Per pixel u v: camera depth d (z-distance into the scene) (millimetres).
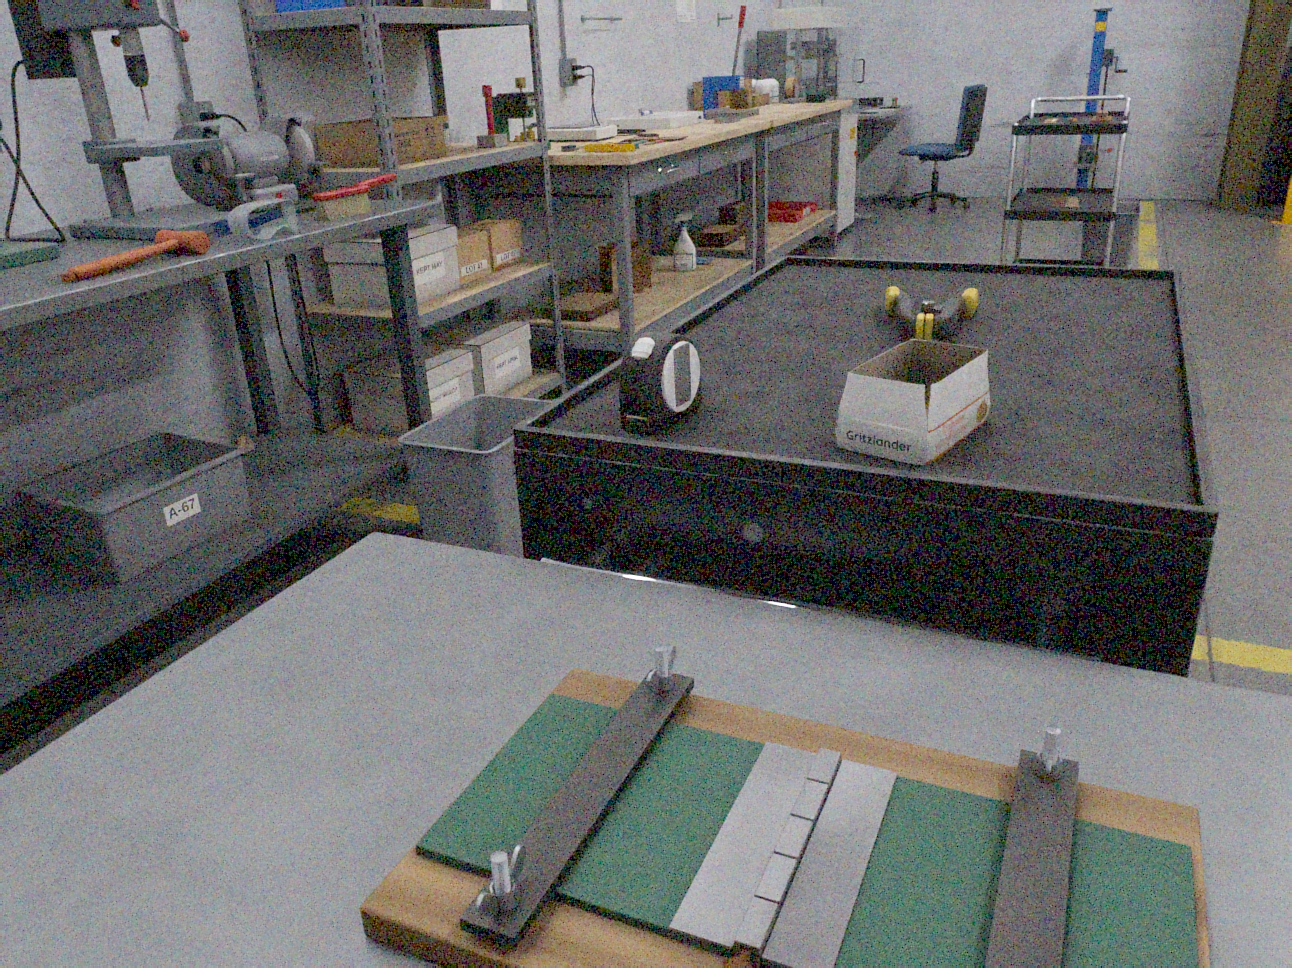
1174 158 7626
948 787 441
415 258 3132
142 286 1796
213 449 2429
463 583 668
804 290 1155
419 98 3606
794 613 613
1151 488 614
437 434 2590
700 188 6122
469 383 3483
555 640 598
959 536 625
